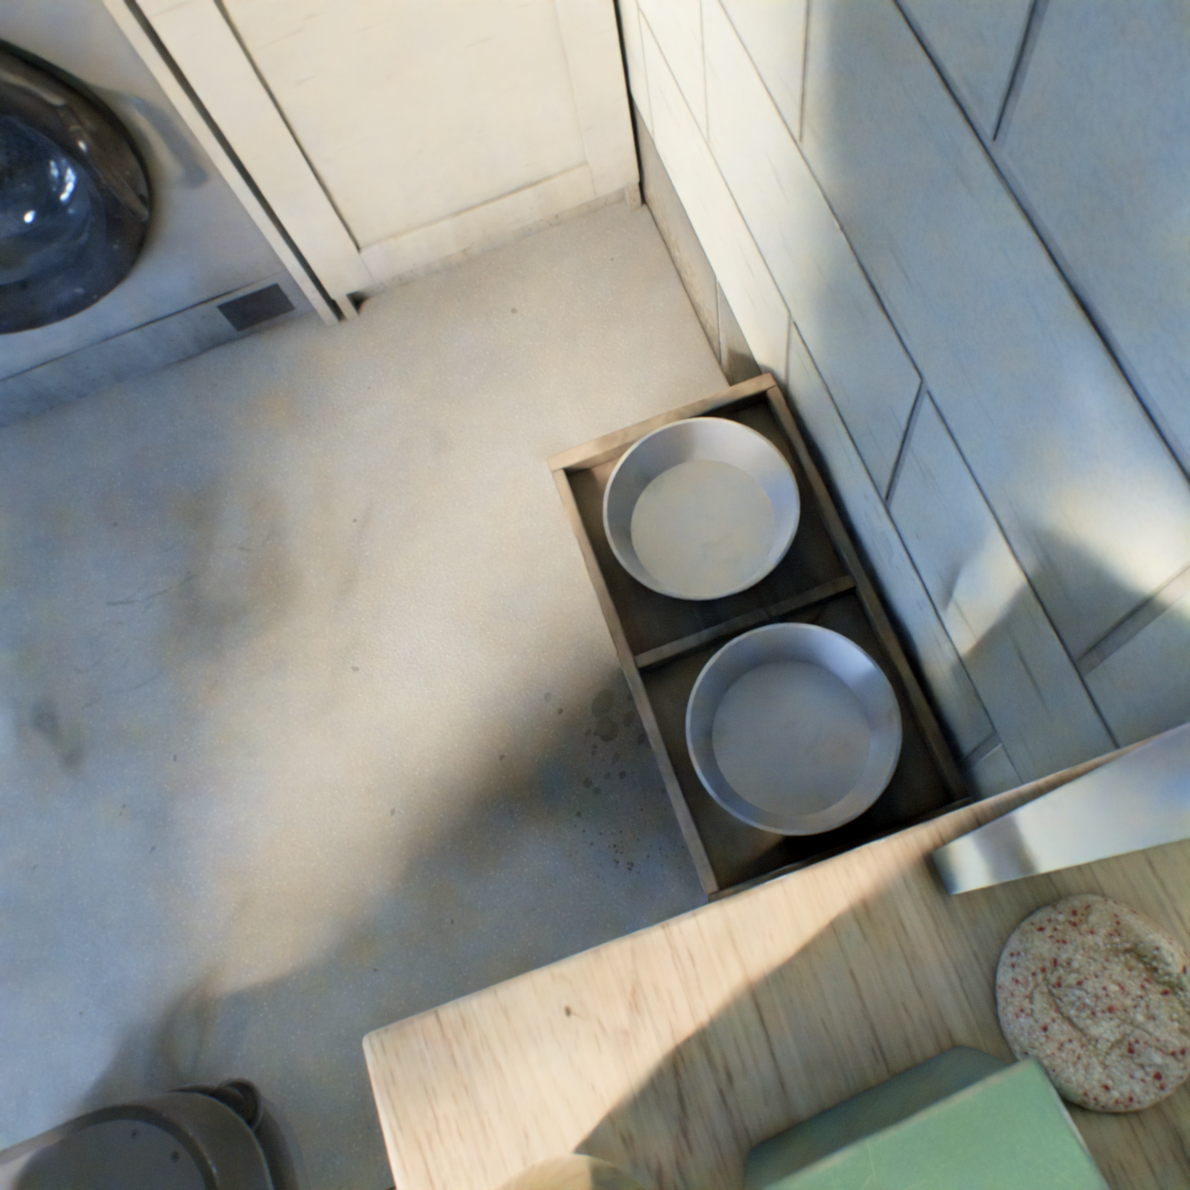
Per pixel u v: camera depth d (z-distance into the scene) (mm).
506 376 1568
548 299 1602
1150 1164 380
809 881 427
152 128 1253
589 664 1407
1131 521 519
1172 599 513
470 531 1494
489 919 1318
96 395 1656
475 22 1224
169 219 1382
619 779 1353
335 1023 1302
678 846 1316
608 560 1129
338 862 1366
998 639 776
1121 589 556
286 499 1551
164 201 1354
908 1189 309
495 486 1512
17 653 1528
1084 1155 306
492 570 1470
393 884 1348
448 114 1330
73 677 1503
